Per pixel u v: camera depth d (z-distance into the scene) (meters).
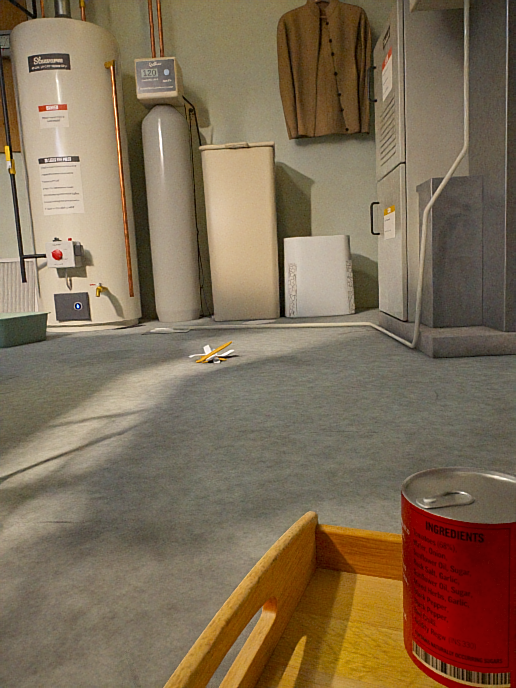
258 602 0.347
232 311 2.789
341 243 2.745
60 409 1.145
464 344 1.480
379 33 2.957
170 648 0.405
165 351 1.876
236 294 2.775
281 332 2.224
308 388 1.216
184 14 2.981
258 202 2.701
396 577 0.448
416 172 1.765
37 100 2.524
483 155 1.580
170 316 2.910
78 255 2.538
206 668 0.281
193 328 2.465
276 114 3.036
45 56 2.486
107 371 1.555
